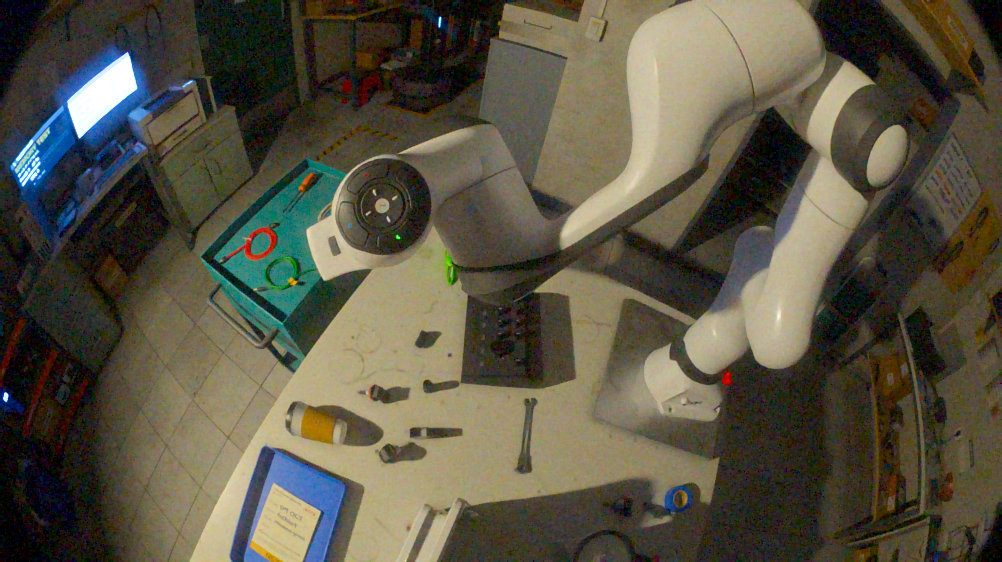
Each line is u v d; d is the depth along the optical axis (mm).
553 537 515
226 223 1714
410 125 2541
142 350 1133
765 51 162
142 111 940
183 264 1486
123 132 1007
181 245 1551
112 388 938
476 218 293
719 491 1316
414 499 520
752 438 1501
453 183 265
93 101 615
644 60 209
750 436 1507
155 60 991
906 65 1385
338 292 819
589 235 285
